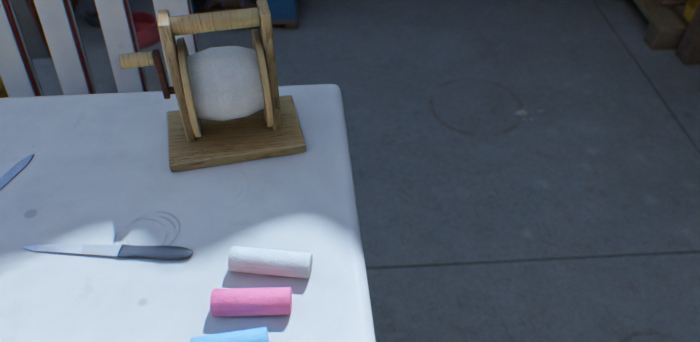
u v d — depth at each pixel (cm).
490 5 226.5
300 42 205.3
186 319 48.6
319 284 51.4
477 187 158.1
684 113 182.8
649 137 174.4
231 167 61.2
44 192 58.1
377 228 147.3
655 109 183.9
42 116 66.1
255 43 56.3
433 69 195.8
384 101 183.4
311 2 224.7
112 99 68.6
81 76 76.5
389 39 207.9
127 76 77.1
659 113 182.5
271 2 201.0
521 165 164.6
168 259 52.5
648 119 180.3
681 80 194.9
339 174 60.9
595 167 164.7
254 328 46.5
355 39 207.5
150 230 55.1
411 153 166.9
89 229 55.0
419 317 129.9
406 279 136.9
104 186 58.9
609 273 139.4
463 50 204.3
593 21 220.0
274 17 205.1
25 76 75.9
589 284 137.1
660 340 127.3
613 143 172.0
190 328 48.1
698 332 128.9
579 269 140.0
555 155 167.8
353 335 48.0
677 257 143.4
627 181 161.2
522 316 130.8
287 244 54.3
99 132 64.5
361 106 181.3
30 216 55.9
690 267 141.3
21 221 55.5
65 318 48.4
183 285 50.9
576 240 146.2
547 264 140.8
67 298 49.7
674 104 185.8
